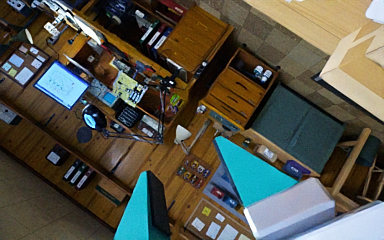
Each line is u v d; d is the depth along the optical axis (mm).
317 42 455
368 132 2228
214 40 2103
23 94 2669
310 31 442
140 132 2657
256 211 84
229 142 121
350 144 2331
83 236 2041
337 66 359
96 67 2568
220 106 2126
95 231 2240
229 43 2433
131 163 2587
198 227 2488
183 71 2081
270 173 97
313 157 2288
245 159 108
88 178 2387
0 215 1650
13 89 2674
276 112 2353
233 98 2145
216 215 2520
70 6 2047
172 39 2086
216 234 2484
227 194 2564
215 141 126
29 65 2724
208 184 2574
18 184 2137
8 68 2704
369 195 2646
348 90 387
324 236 69
